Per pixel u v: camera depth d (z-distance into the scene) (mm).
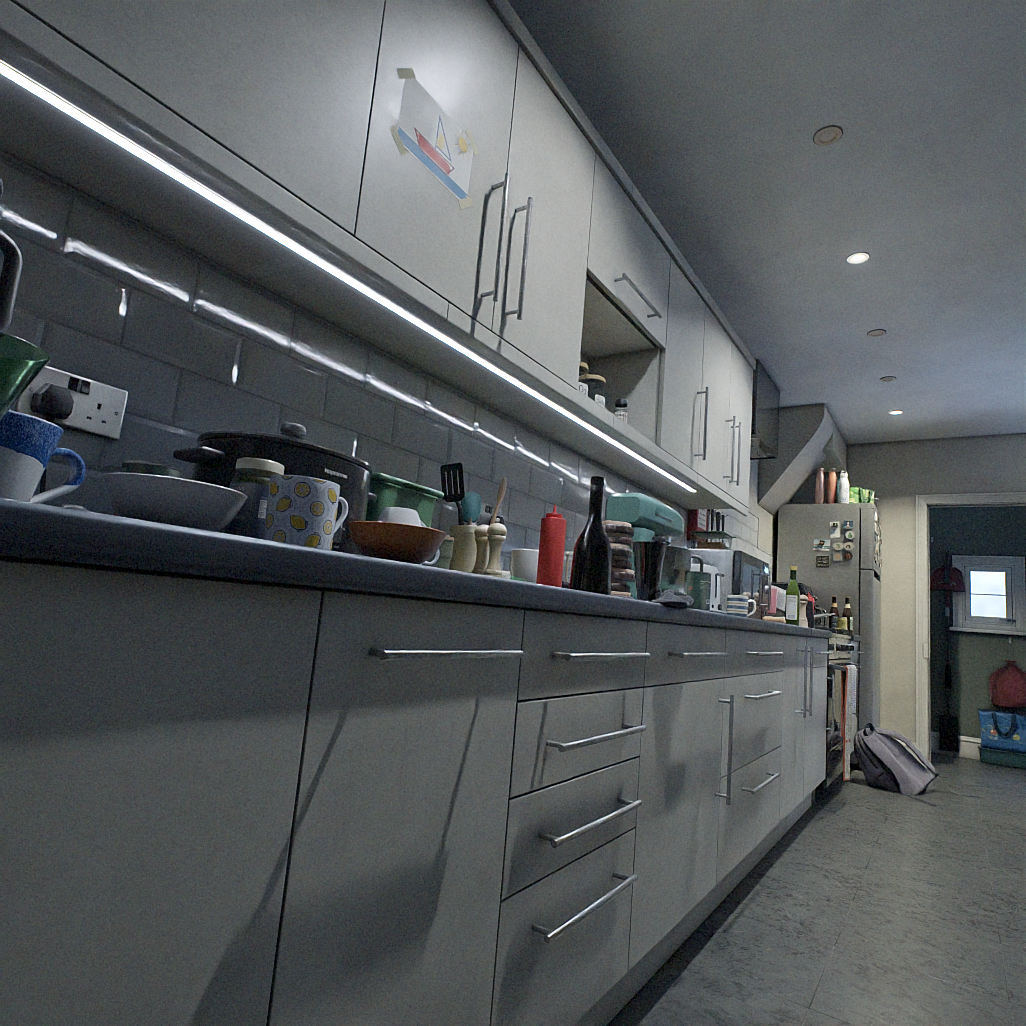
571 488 2364
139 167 969
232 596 610
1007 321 3184
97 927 512
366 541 881
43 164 981
